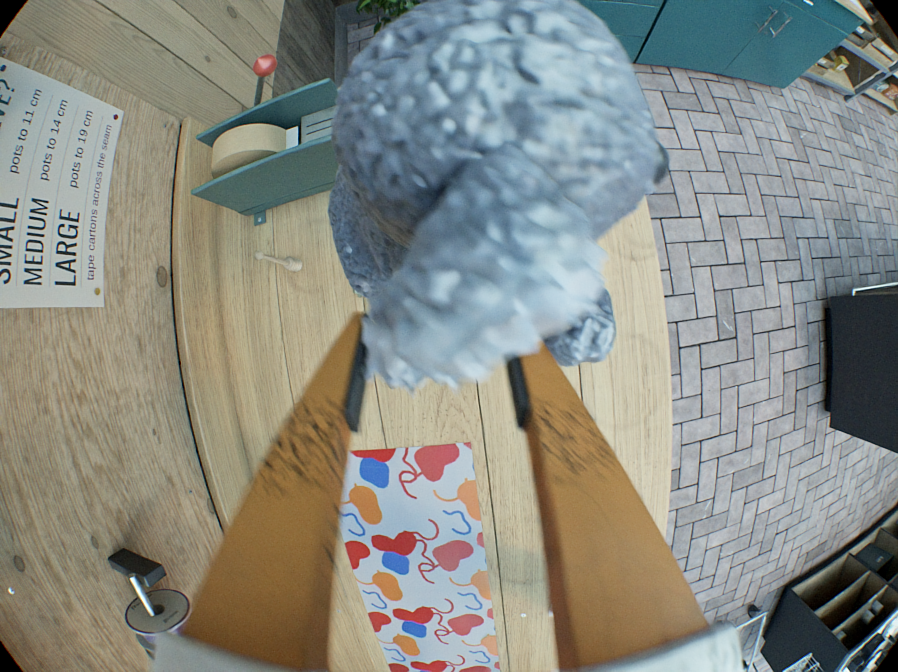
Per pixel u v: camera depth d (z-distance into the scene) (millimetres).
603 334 177
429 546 541
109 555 254
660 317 482
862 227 1090
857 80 813
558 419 69
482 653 545
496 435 520
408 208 82
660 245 1305
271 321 554
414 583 550
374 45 64
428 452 532
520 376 79
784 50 751
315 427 68
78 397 275
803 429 1232
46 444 213
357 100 70
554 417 69
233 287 561
